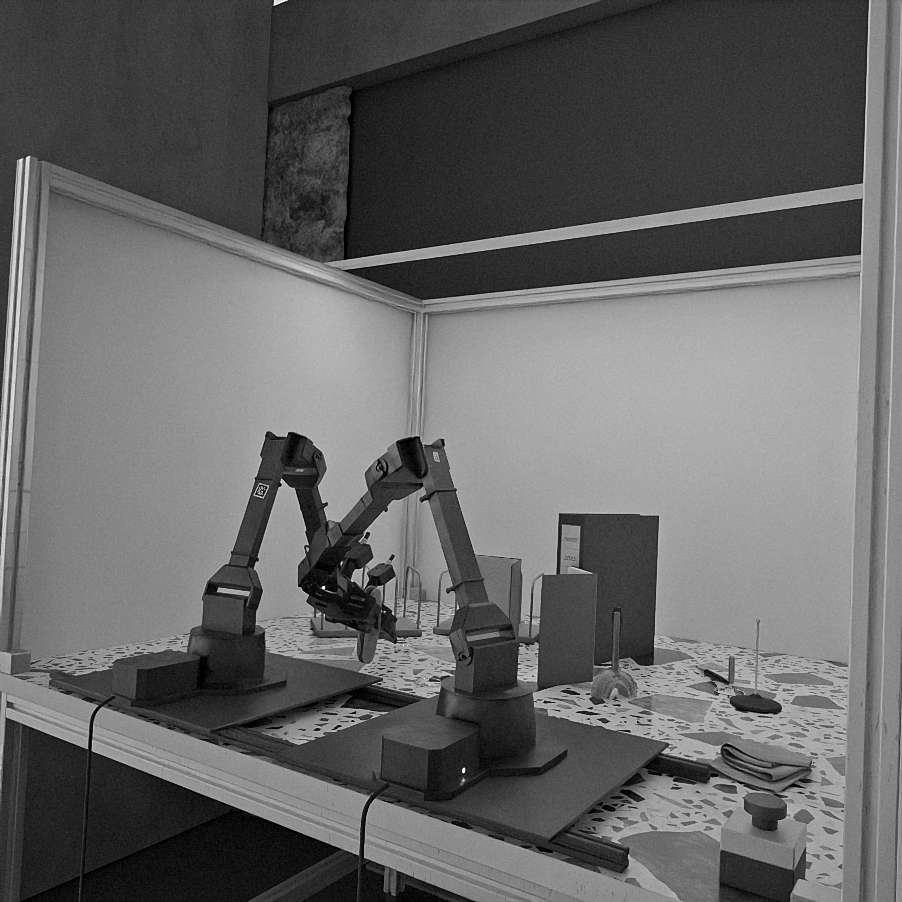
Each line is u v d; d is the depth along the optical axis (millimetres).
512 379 2331
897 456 659
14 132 2248
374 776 922
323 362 2162
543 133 2491
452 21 2596
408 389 2491
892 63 684
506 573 1761
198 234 1757
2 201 2224
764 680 1613
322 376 2160
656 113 2294
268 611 2013
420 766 885
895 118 681
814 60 2069
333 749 1021
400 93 2810
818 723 1328
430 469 1135
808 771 1071
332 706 1297
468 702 1003
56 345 1532
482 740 992
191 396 1800
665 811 939
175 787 2766
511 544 2305
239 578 1335
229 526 1900
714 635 1976
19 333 1433
